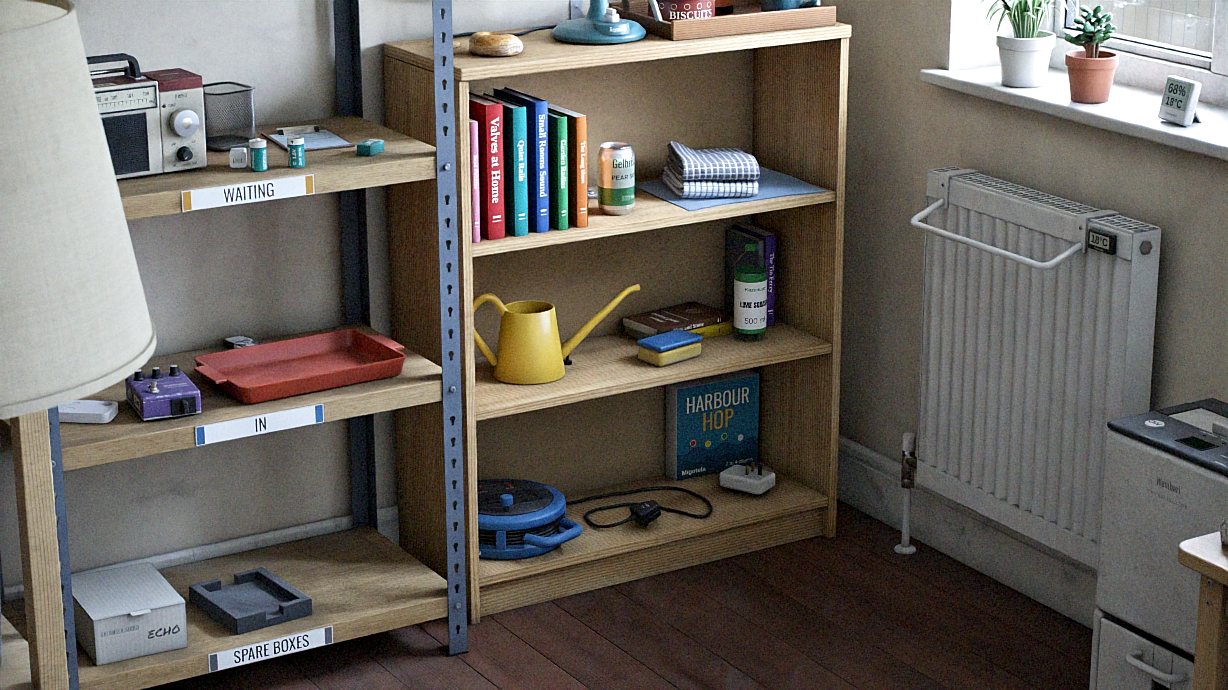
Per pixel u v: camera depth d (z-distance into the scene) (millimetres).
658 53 4125
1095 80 4016
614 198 4234
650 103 4487
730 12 4385
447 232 3893
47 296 1569
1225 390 3851
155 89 3678
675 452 4669
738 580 4422
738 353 4447
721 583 4409
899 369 4601
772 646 4141
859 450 4736
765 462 4770
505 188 4111
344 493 4381
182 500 4213
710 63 4535
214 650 3871
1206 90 4033
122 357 1632
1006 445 4209
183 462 4195
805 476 4654
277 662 4086
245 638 3916
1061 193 4118
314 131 4016
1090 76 4014
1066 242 3984
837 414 4551
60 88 1584
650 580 4424
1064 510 4095
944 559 4516
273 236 4175
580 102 4406
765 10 4323
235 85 4067
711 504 4560
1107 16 4022
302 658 4102
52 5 1691
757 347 4483
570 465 4601
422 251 4167
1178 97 3856
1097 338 3951
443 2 3784
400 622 4039
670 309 4596
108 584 3927
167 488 4191
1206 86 4032
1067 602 4253
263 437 4265
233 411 3811
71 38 1609
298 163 3770
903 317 4563
